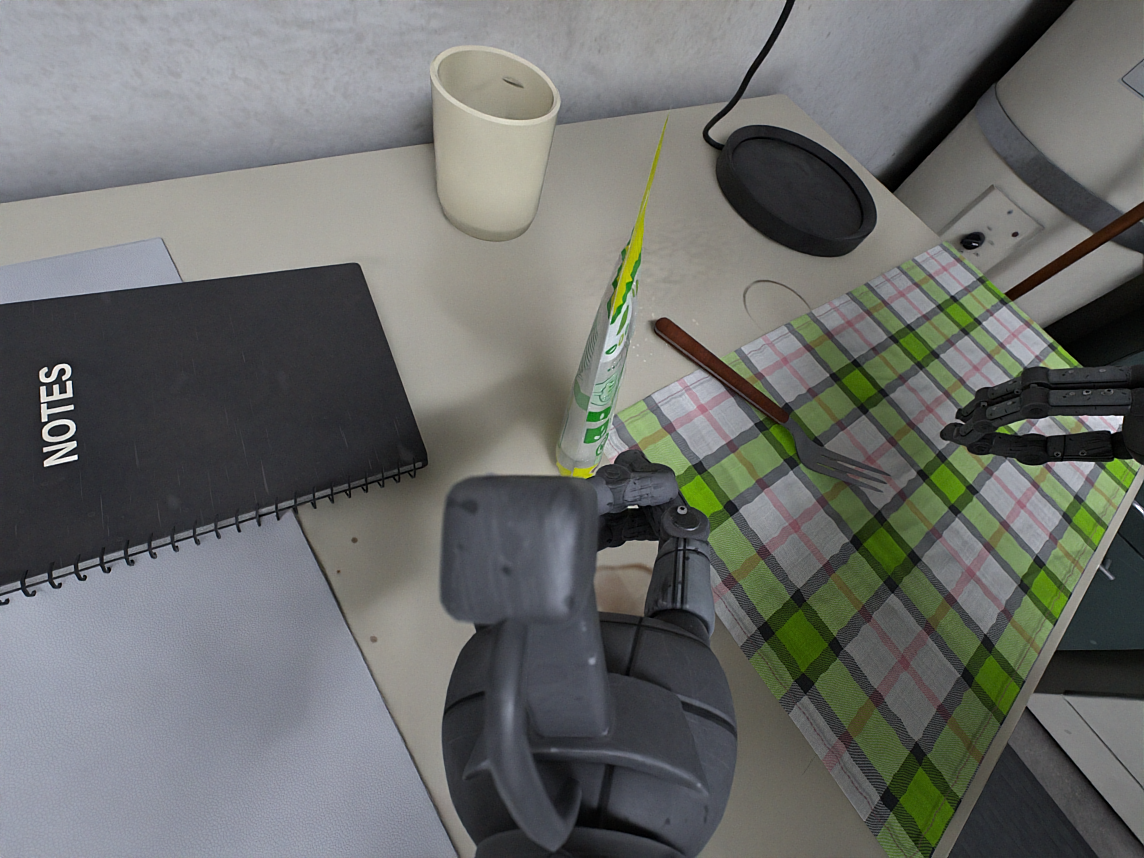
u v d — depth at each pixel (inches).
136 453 8.29
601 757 2.55
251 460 8.73
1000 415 9.10
